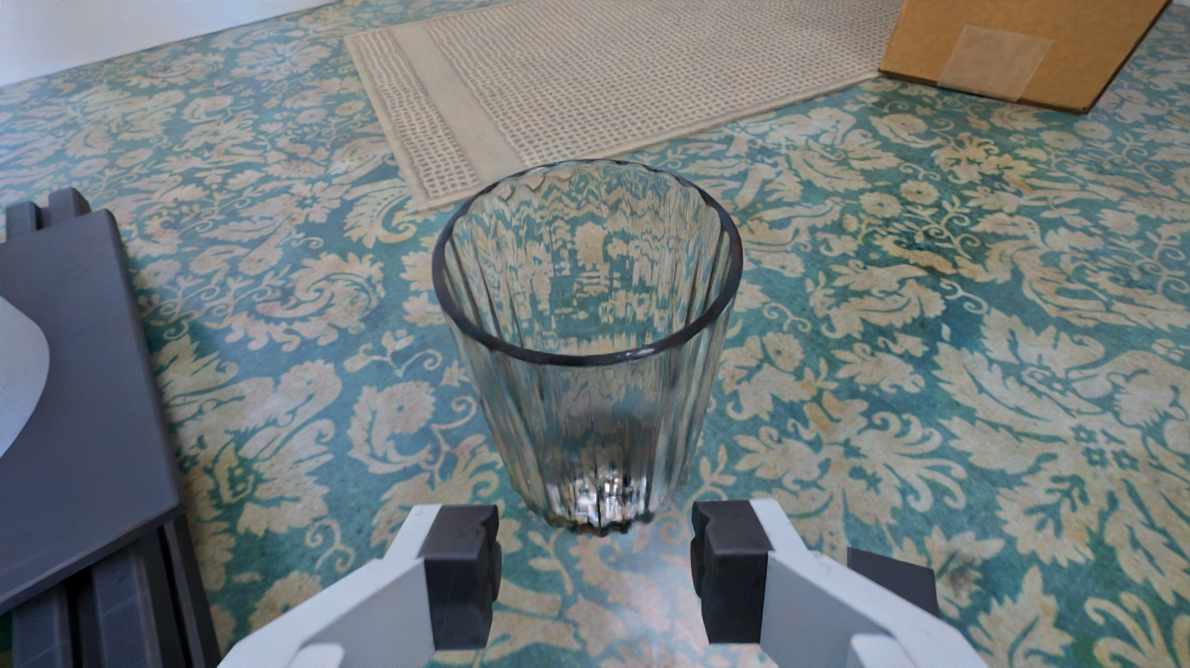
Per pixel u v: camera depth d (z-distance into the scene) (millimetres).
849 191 286
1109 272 239
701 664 147
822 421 195
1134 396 197
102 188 317
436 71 399
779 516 88
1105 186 279
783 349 218
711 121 335
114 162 336
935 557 163
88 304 198
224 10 473
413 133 340
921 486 178
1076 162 294
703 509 90
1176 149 299
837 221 270
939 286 237
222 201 303
